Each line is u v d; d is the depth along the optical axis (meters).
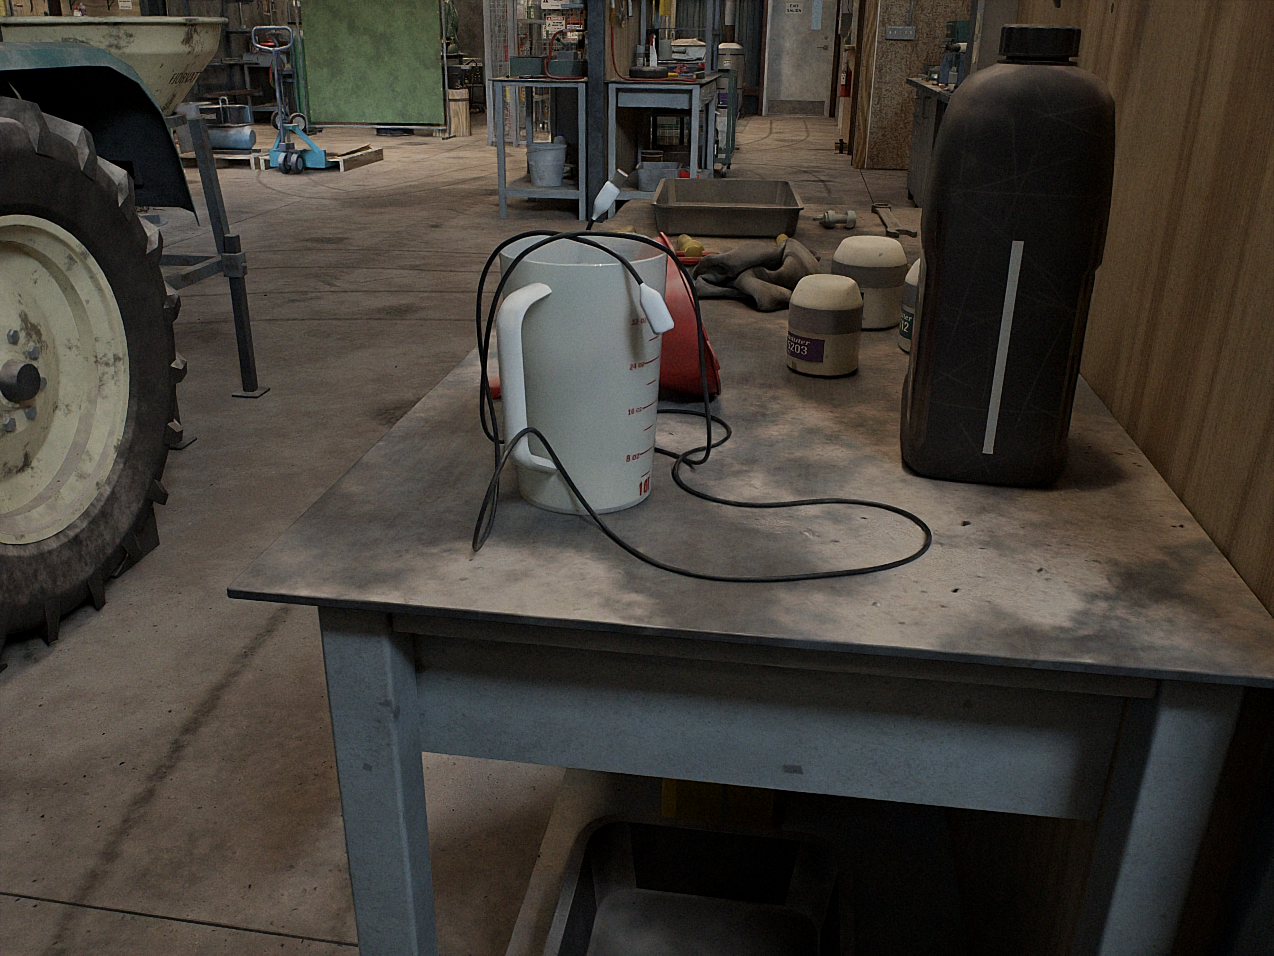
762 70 16.313
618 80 6.968
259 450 3.295
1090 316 1.035
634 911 1.291
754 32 16.313
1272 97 0.659
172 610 2.388
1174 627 0.593
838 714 0.687
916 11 9.652
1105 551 0.680
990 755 0.682
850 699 0.682
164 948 1.507
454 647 0.713
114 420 2.422
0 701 2.055
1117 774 0.658
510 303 0.638
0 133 1.952
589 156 7.063
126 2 11.682
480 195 8.348
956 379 0.749
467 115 12.912
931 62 9.794
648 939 1.251
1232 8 0.729
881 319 1.169
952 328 0.738
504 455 0.633
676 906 1.299
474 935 1.539
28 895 1.596
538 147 7.481
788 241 1.271
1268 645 0.576
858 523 0.716
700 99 7.015
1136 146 0.924
